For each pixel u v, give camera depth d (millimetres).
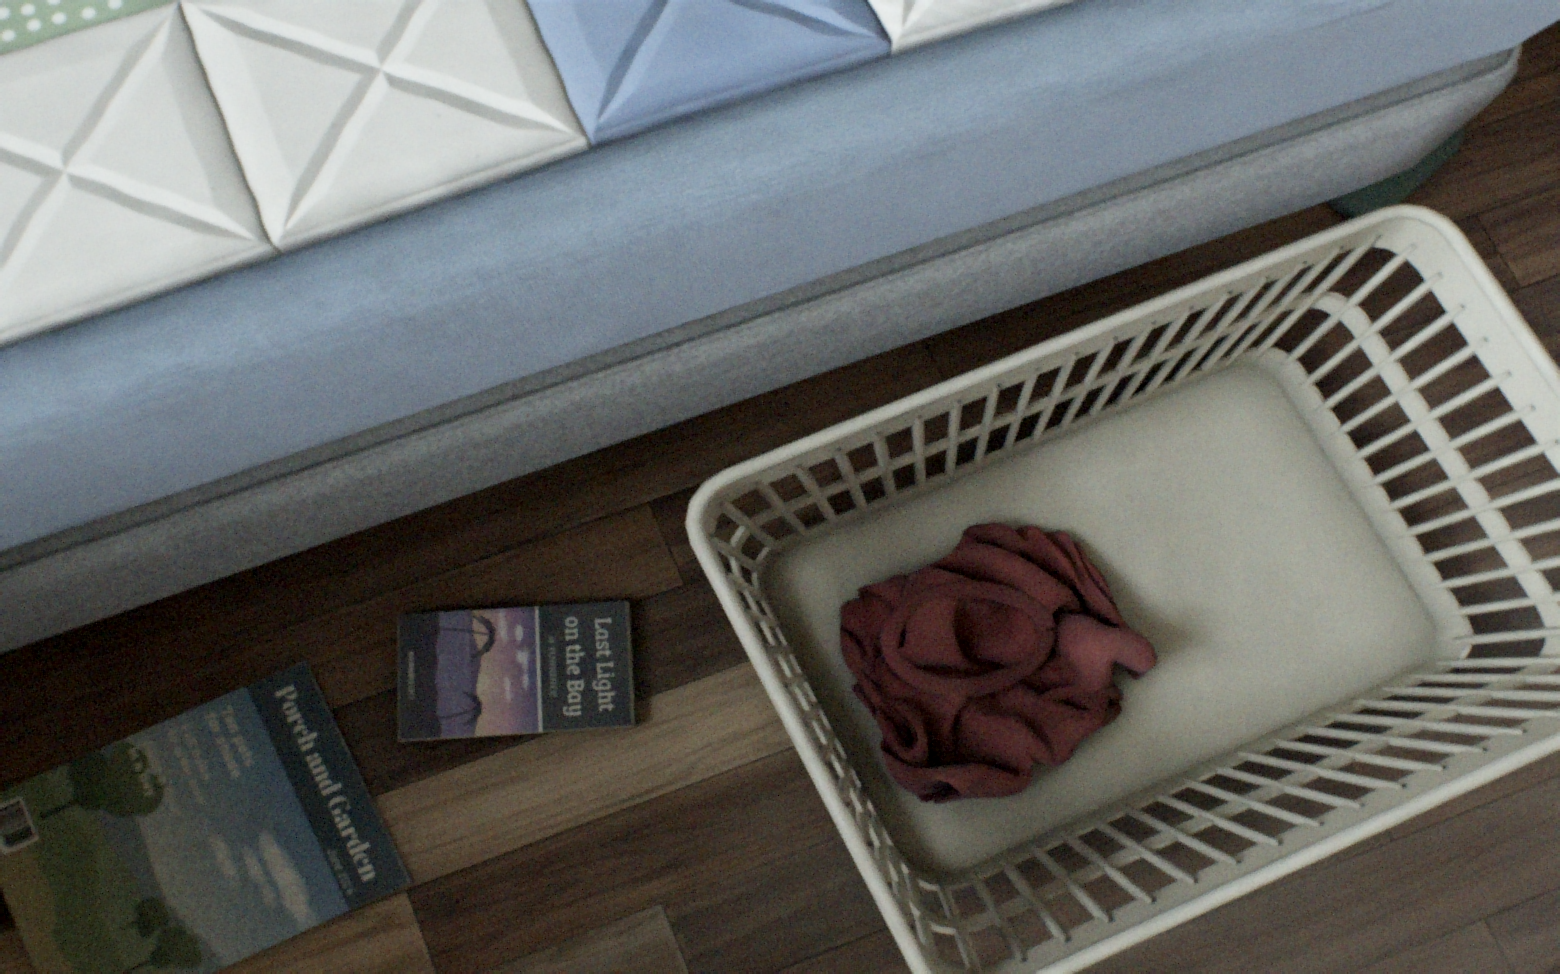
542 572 1037
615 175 501
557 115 467
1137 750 1001
